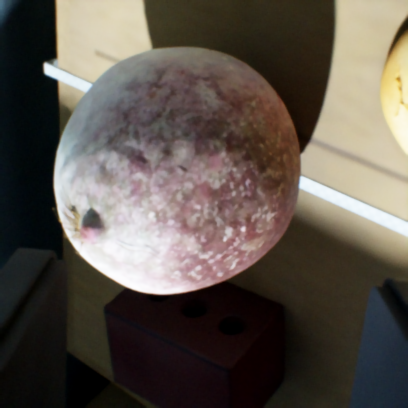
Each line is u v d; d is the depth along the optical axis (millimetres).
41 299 79
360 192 251
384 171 241
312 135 252
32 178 453
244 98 199
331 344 295
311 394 318
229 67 207
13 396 69
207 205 189
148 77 198
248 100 199
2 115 405
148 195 184
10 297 76
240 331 299
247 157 193
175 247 190
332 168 254
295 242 281
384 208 247
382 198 246
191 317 311
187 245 191
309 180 262
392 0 211
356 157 245
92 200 189
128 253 192
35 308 77
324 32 230
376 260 260
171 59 204
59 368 94
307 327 300
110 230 188
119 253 192
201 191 187
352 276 271
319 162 256
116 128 191
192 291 312
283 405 335
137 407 501
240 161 192
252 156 194
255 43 249
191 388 287
